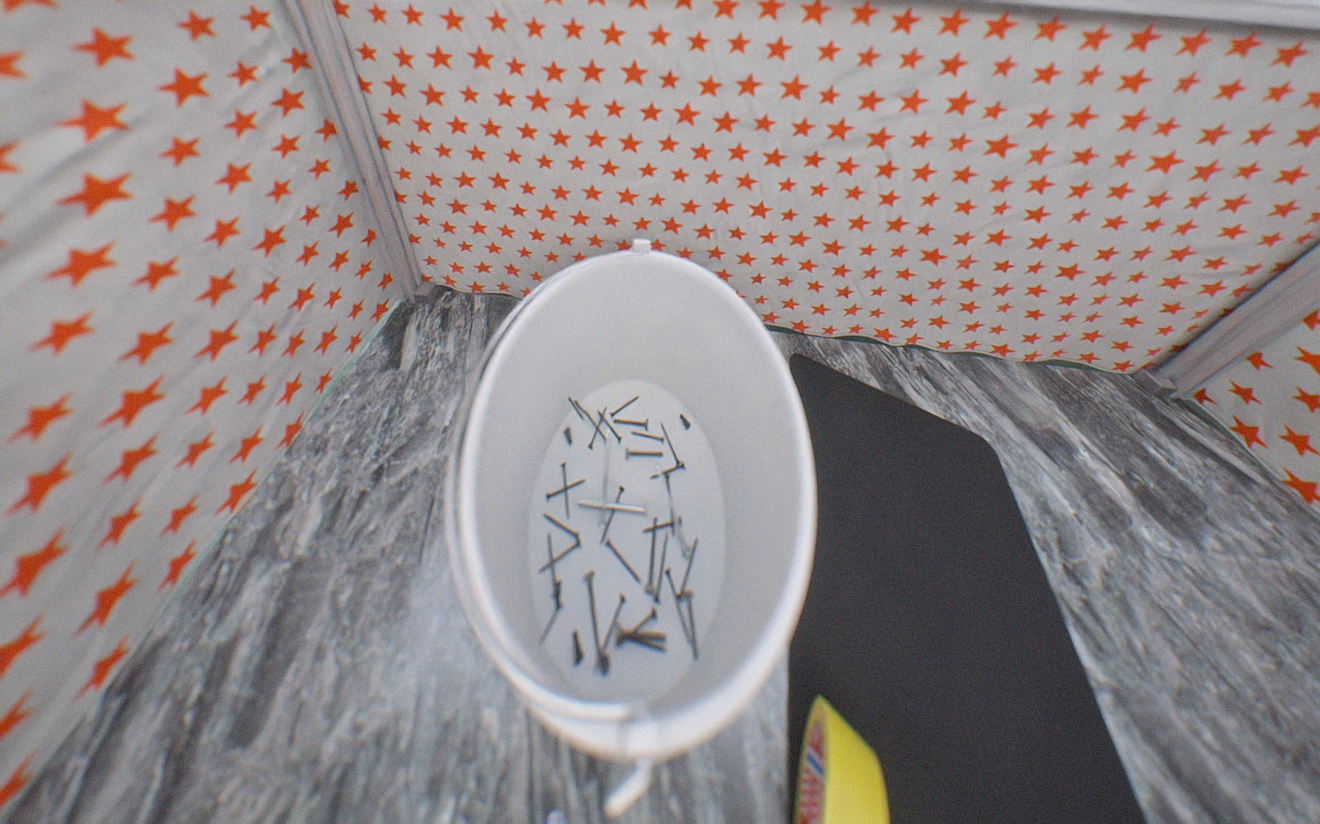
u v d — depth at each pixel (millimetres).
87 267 278
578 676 324
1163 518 450
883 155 467
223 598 351
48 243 259
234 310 380
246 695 308
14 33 237
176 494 349
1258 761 313
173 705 302
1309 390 481
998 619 369
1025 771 300
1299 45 369
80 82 266
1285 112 401
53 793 270
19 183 245
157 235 314
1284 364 501
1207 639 370
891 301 592
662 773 291
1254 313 511
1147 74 393
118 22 283
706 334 451
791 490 283
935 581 389
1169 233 486
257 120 391
